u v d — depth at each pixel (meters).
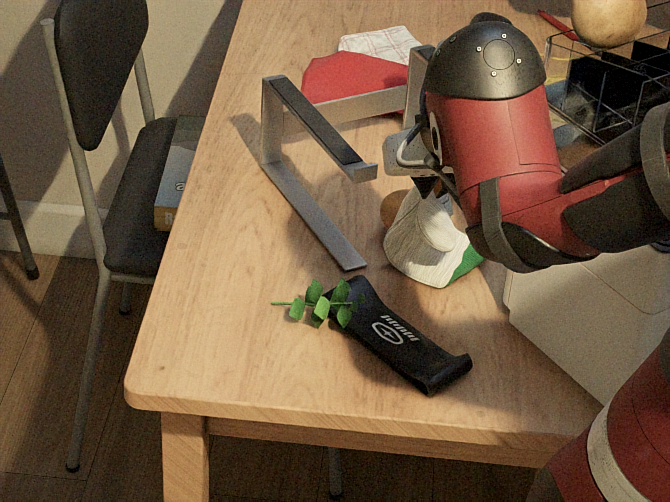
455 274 1.503
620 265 1.281
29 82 2.506
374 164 1.438
